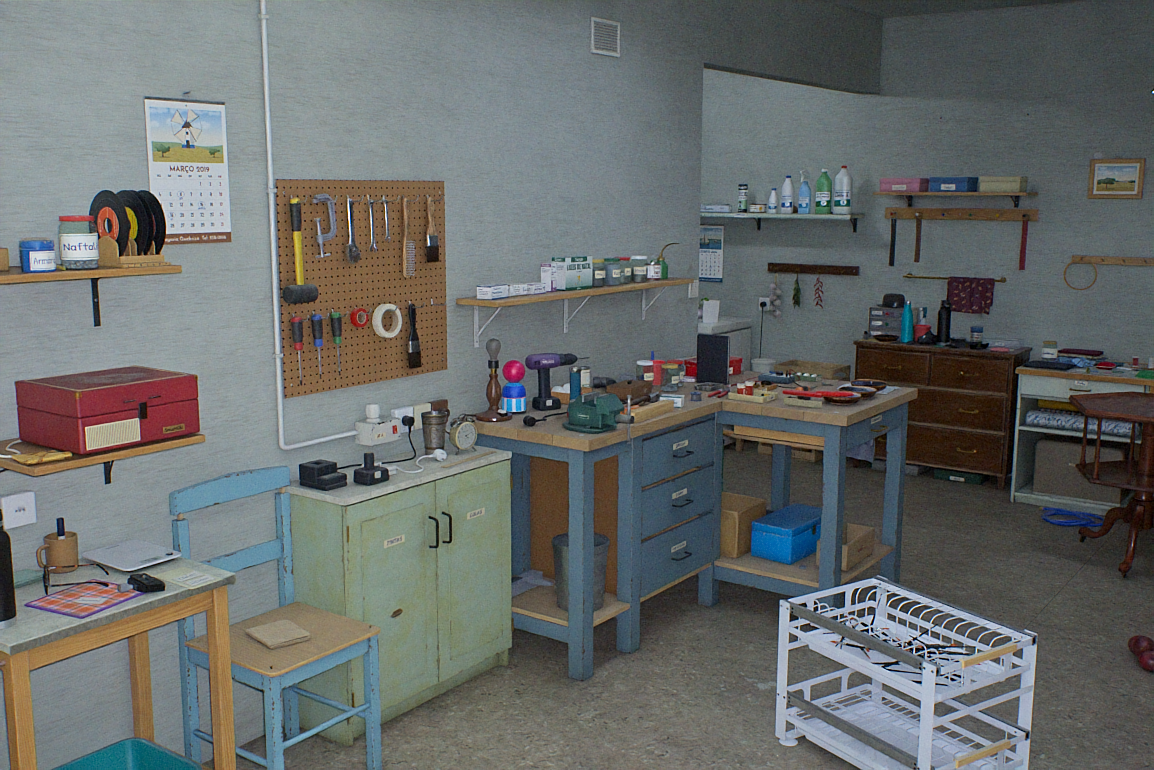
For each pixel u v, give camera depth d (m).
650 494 4.318
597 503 4.368
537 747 3.595
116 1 3.019
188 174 3.239
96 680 3.173
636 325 5.197
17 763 2.566
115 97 3.043
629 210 5.057
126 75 3.062
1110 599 4.914
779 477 5.264
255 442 3.530
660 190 5.245
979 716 3.461
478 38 4.157
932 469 7.185
